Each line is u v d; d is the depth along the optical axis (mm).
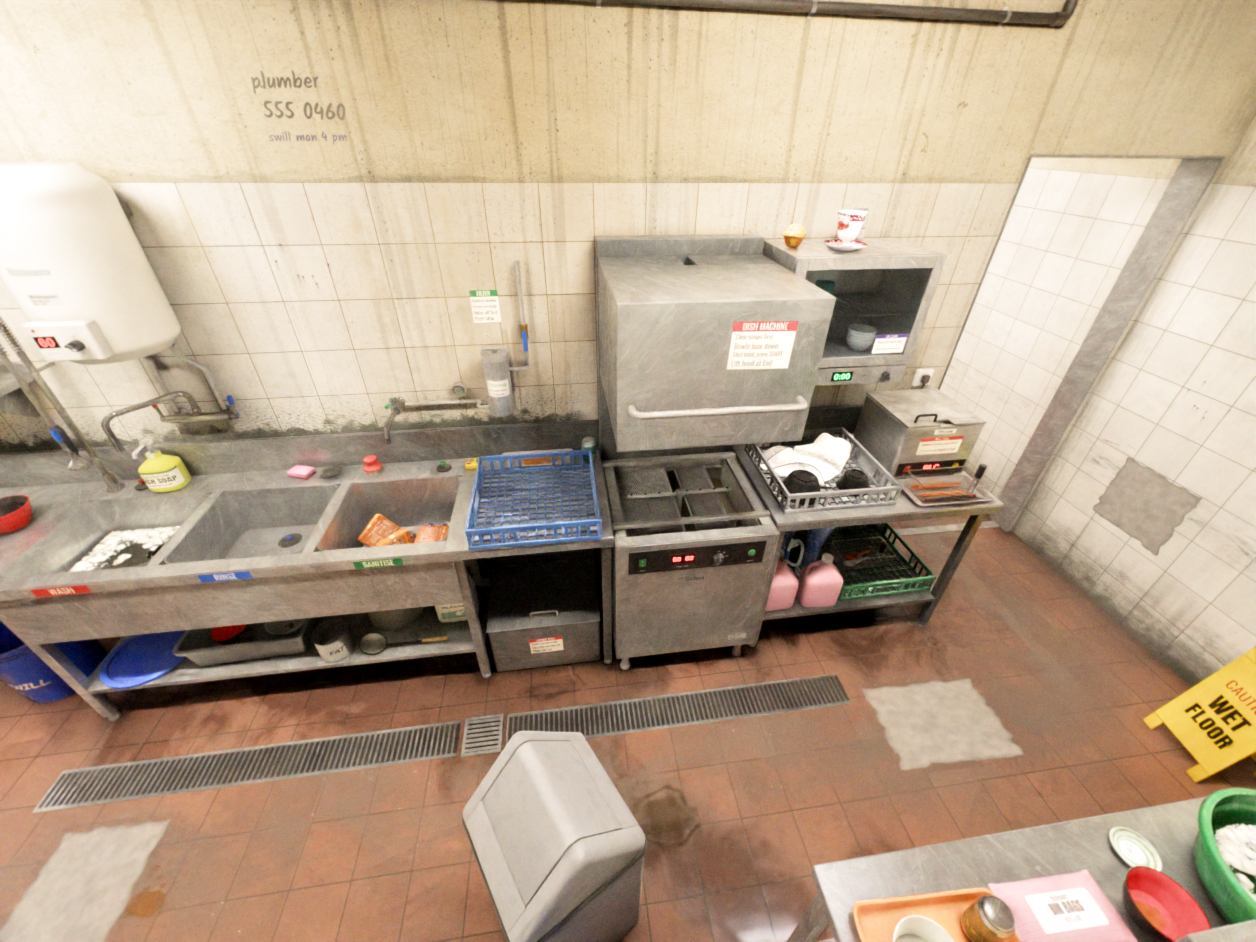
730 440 1701
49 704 2222
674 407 1599
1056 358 2894
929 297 1885
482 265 1932
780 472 2257
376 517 2153
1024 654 2494
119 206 1580
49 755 2043
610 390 1735
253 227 1760
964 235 2129
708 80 1705
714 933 1615
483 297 1998
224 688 2294
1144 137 2007
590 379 2261
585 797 1249
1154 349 2414
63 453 2096
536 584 2435
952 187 2012
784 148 1852
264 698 2257
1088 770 2043
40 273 1450
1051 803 1940
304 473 2201
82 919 1625
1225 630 2221
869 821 1882
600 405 2246
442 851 1789
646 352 1481
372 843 1806
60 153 1579
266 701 2245
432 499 2303
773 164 1876
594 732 2147
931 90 1813
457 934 1606
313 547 1862
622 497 2265
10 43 1431
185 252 1774
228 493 2138
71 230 1449
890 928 1087
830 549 2745
